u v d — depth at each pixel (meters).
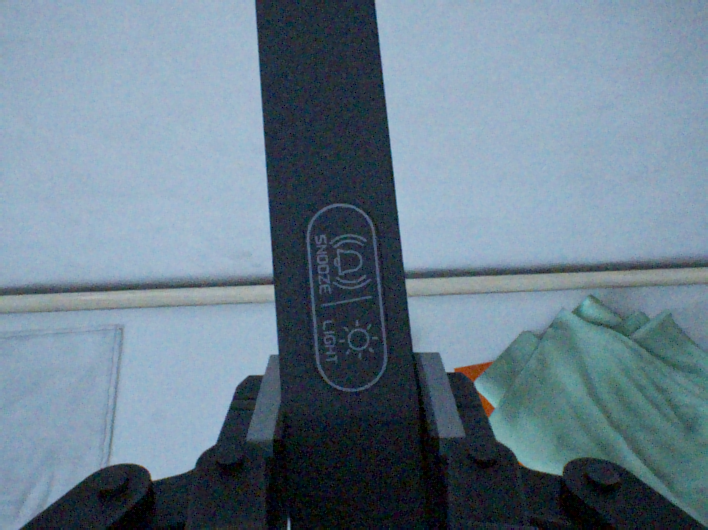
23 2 0.278
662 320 0.533
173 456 0.485
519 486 0.091
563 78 0.346
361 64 0.126
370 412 0.113
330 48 0.127
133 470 0.096
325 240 0.119
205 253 0.507
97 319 0.540
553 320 0.549
